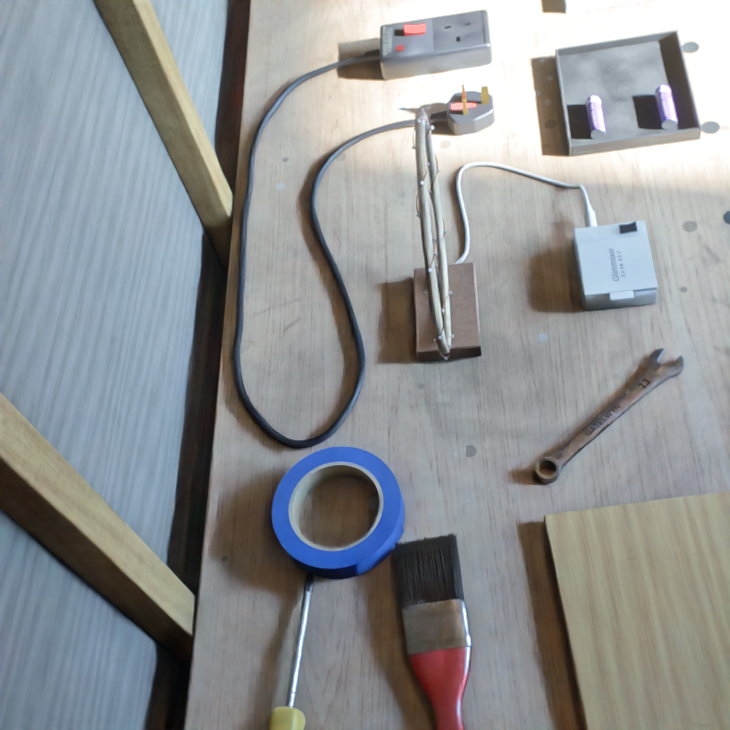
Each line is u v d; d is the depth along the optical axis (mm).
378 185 1040
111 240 809
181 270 979
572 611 753
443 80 1106
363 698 758
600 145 999
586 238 924
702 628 731
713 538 765
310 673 776
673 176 975
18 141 668
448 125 1061
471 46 1084
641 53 1065
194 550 941
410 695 753
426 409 884
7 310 630
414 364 912
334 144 1084
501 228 980
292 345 948
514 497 824
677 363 858
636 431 836
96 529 650
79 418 717
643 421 840
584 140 1015
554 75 1079
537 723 727
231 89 1248
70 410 704
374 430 882
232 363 949
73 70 770
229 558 840
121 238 831
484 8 1157
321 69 1141
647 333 886
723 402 837
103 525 661
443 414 878
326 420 896
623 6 1116
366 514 839
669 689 713
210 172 996
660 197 965
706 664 717
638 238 911
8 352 626
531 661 751
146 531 825
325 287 979
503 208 993
